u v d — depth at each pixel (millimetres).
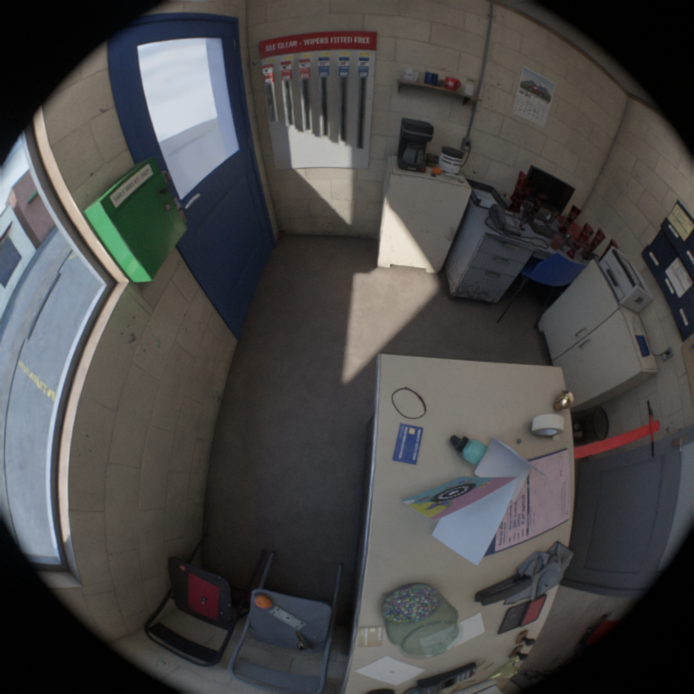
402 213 1478
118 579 256
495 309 1829
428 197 1335
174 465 891
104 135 249
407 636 245
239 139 1074
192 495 995
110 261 516
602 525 637
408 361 586
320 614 538
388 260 1885
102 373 520
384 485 450
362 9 361
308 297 1825
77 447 359
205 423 1223
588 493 934
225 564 910
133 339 677
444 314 1782
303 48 659
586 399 1086
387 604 294
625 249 891
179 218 698
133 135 366
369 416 1417
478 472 449
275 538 1042
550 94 568
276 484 1205
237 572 893
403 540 389
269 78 818
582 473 1090
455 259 1697
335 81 916
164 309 851
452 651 188
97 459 437
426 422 515
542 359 1612
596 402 1131
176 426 952
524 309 1850
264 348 1614
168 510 763
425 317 1763
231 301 1482
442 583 326
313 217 2014
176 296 924
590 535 686
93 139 216
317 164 1529
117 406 586
